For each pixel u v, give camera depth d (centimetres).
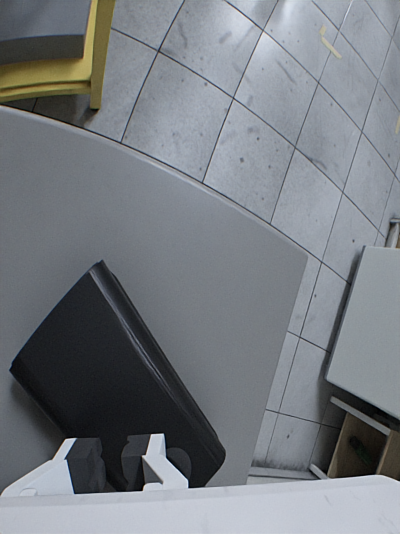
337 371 133.9
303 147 94.6
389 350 113.3
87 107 50.3
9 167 7.0
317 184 104.8
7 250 8.5
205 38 57.7
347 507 7.3
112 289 10.2
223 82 68.5
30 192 8.1
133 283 12.9
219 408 18.8
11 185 7.4
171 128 67.5
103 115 54.2
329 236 118.4
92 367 10.7
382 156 116.1
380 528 6.9
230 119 76.0
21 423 11.5
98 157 9.4
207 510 6.6
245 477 22.1
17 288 9.4
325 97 89.1
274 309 18.5
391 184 126.0
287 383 134.6
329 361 137.8
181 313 15.1
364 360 122.6
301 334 129.3
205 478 16.2
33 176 7.9
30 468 12.4
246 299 17.1
